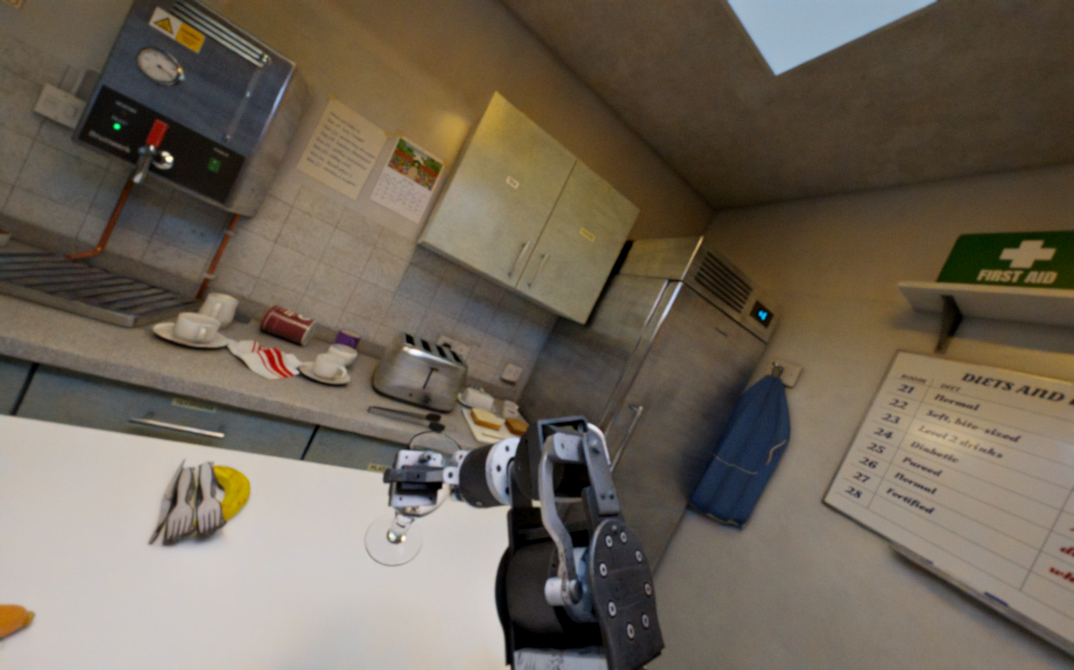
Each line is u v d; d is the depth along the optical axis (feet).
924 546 3.026
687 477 4.511
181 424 2.475
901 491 3.265
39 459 1.666
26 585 1.232
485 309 5.239
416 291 4.761
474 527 2.669
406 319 4.787
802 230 5.138
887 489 3.345
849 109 3.690
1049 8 2.393
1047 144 3.166
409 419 3.266
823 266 4.690
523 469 0.857
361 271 4.424
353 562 1.910
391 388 3.584
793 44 3.218
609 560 0.642
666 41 3.905
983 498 2.872
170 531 1.594
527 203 4.083
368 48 3.957
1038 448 2.751
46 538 1.387
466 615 1.918
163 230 3.576
